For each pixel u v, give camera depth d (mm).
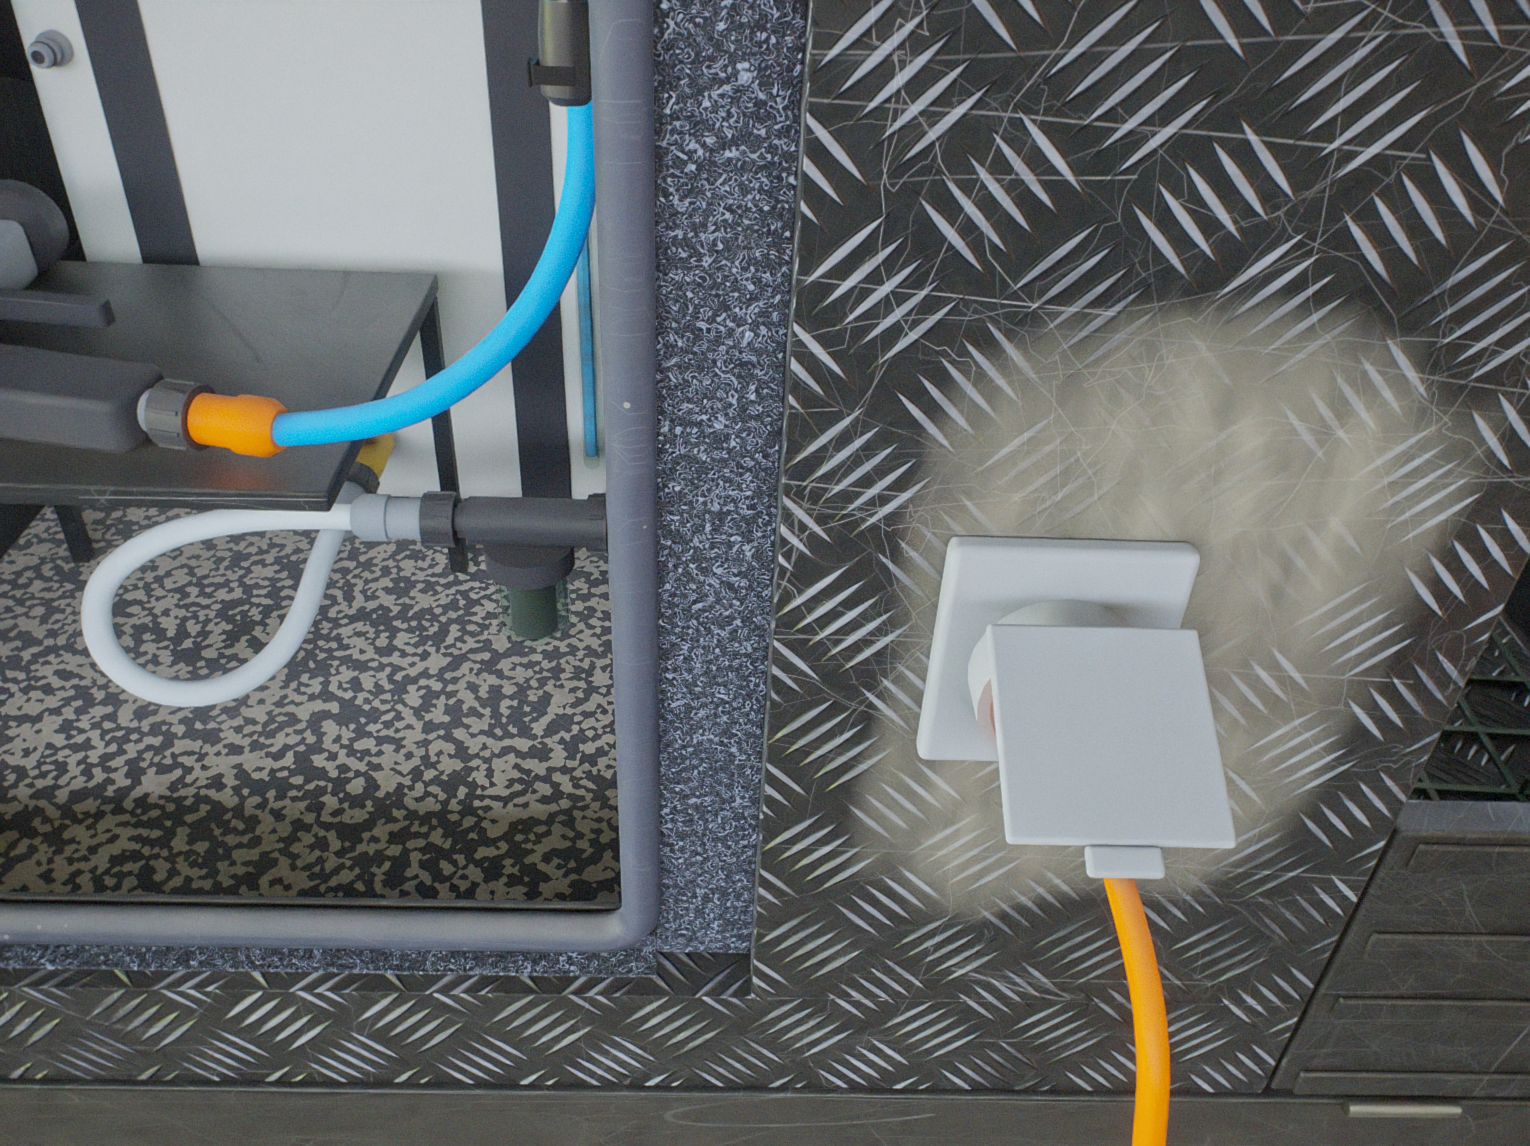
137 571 919
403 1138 669
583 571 943
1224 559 454
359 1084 644
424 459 989
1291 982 605
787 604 463
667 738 538
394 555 949
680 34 369
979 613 451
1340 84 355
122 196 861
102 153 843
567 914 604
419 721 803
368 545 958
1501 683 950
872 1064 641
